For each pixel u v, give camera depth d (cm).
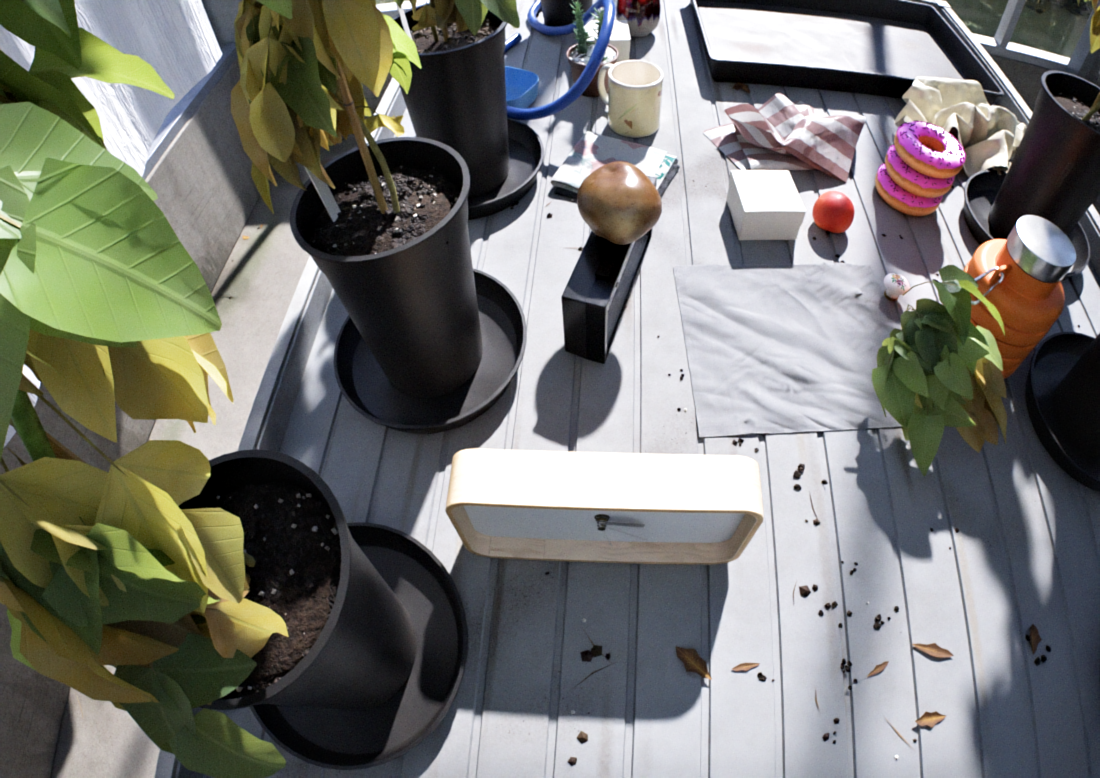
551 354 68.5
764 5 114.1
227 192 184.1
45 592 15.0
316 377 68.4
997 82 94.4
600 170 60.8
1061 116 57.2
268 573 34.9
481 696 50.5
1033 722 45.0
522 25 111.1
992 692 46.8
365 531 56.0
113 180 11.4
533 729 48.6
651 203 58.7
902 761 44.8
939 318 54.0
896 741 45.8
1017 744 44.0
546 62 102.4
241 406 157.9
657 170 83.4
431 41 68.1
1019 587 51.6
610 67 85.9
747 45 103.9
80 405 14.9
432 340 57.2
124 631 19.4
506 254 76.9
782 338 68.3
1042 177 64.3
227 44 178.7
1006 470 58.3
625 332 69.7
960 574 53.0
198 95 162.0
